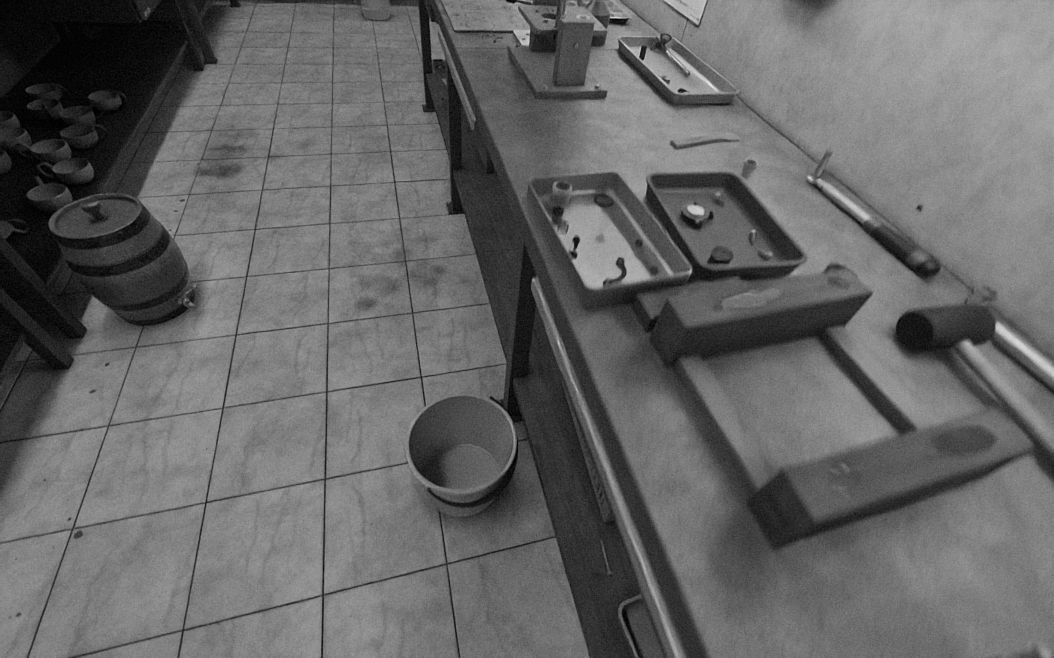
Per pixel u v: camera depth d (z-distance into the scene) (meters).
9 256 1.331
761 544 0.443
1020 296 0.672
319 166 2.390
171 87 2.798
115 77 2.439
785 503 0.415
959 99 0.712
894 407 0.546
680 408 0.536
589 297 0.611
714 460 0.497
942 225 0.757
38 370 1.488
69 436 1.358
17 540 1.174
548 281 0.672
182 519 1.240
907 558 0.447
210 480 1.314
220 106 2.704
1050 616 0.424
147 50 2.688
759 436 0.521
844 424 0.543
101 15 2.222
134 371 1.517
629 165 0.891
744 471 0.477
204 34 2.946
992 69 0.669
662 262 0.702
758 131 1.042
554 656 1.117
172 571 1.160
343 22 3.777
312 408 1.488
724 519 0.456
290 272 1.878
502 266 1.686
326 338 1.676
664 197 0.820
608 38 1.365
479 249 1.736
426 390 1.571
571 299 0.637
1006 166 0.668
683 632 0.414
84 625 1.074
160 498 1.269
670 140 0.974
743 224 0.788
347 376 1.579
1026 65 0.633
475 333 1.754
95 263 1.410
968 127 0.705
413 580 1.195
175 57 2.661
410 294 1.858
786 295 0.569
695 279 0.689
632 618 0.987
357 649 1.091
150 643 1.063
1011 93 0.652
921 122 0.766
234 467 1.343
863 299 0.592
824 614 0.408
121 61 2.566
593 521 1.117
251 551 1.205
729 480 0.483
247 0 3.911
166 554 1.183
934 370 0.612
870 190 0.864
